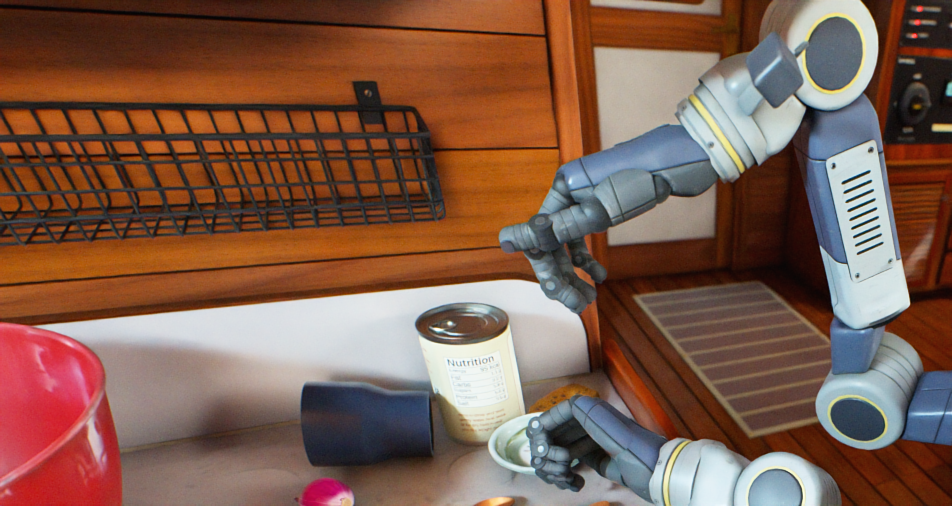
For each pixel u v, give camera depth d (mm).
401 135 495
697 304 3107
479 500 597
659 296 3130
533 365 740
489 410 636
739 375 2648
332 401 563
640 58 2711
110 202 502
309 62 516
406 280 640
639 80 2757
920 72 2647
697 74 2853
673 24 2689
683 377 2597
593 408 513
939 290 3496
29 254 503
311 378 637
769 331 2972
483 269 668
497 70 578
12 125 461
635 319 2931
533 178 642
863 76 444
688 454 488
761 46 366
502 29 562
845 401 634
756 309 3133
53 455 374
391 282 633
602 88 2708
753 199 3282
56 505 384
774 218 3400
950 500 2183
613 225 448
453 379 607
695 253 3330
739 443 2300
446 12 538
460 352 591
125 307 547
